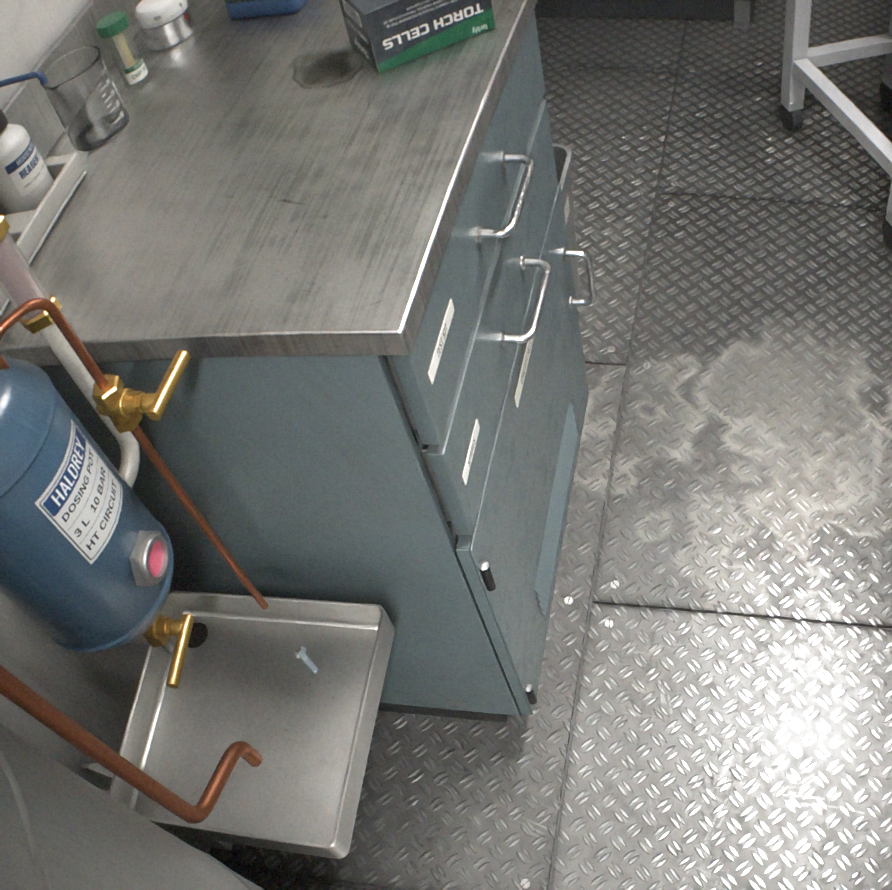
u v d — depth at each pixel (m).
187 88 0.895
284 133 0.842
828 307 1.877
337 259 0.763
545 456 1.384
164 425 0.875
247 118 0.858
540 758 1.547
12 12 0.752
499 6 0.912
